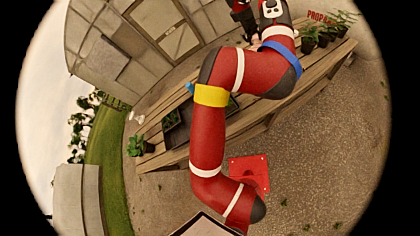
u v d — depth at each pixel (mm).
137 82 2695
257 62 147
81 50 1108
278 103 429
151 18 1475
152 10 1332
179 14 1617
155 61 2418
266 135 1034
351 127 436
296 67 140
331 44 295
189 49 2499
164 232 997
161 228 1054
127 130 2944
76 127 24849
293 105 776
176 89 893
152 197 1417
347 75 543
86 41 1053
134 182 1815
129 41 1673
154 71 2658
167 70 2806
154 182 1534
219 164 247
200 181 255
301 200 538
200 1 1452
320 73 331
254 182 466
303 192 567
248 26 326
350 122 457
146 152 658
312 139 725
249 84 169
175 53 2462
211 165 231
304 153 729
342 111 557
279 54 147
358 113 389
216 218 867
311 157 667
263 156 953
